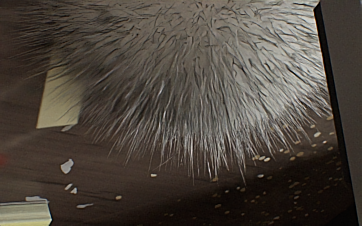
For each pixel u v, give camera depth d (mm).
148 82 172
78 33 168
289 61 170
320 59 173
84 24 164
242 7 160
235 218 365
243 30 161
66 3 162
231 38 163
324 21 109
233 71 167
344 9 105
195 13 160
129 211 332
